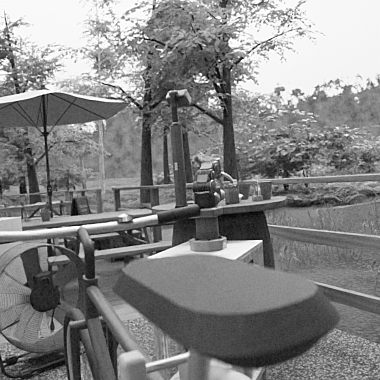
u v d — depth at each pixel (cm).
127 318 311.9
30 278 230.4
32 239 88.1
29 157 1735.8
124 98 1323.9
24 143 1808.5
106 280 445.1
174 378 178.3
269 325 26.2
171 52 777.6
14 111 530.7
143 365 47.2
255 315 26.5
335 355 215.5
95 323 89.4
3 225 305.4
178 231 225.7
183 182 177.2
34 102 528.9
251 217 216.7
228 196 213.7
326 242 247.9
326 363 207.3
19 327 227.6
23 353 248.7
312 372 199.3
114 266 520.5
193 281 36.2
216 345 25.7
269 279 34.7
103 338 88.0
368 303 219.3
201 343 26.3
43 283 223.7
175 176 177.2
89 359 93.6
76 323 89.9
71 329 89.0
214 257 46.5
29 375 213.1
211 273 38.8
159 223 99.5
